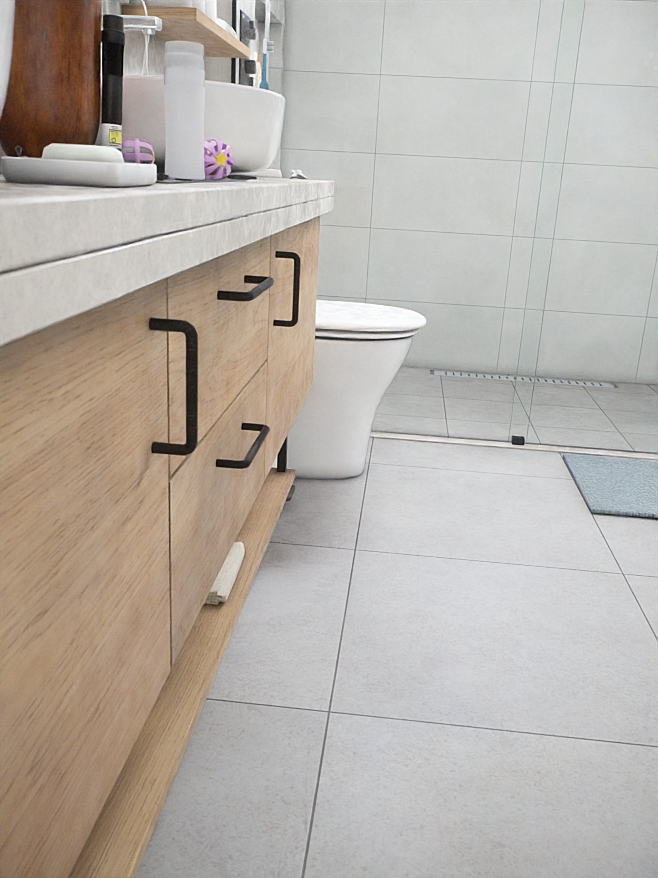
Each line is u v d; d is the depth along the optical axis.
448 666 1.447
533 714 1.329
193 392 0.637
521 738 1.270
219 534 0.949
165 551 0.722
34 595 0.457
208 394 0.838
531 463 2.516
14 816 0.454
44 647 0.476
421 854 1.042
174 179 0.811
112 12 1.720
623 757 1.240
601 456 2.617
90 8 0.960
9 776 0.443
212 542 0.914
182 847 1.033
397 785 1.158
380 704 1.333
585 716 1.331
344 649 1.481
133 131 1.164
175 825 1.067
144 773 0.936
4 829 0.443
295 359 1.509
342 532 1.962
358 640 1.512
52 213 0.386
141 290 0.599
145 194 0.518
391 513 2.088
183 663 1.146
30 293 0.370
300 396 1.633
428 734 1.267
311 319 1.718
